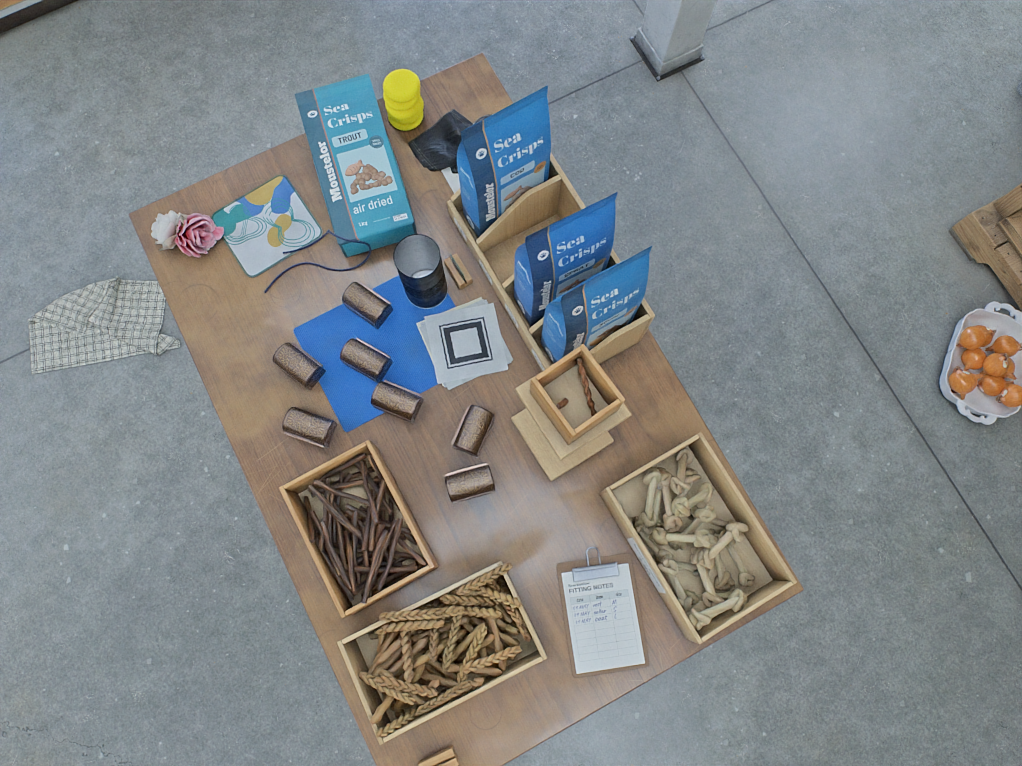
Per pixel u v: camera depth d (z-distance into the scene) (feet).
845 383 8.259
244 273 6.008
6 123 8.891
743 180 8.817
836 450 8.084
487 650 5.199
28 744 7.316
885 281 8.543
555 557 5.521
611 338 5.285
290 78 9.068
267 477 5.633
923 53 9.251
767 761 7.358
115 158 8.797
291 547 5.517
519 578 5.483
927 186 8.828
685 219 8.693
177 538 7.794
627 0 9.378
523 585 5.472
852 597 7.730
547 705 5.284
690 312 8.430
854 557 7.824
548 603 5.445
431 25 9.262
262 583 7.699
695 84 9.109
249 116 8.943
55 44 9.149
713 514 5.345
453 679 5.045
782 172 8.847
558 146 8.893
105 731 7.353
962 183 8.842
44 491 7.890
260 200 6.146
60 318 8.307
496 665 5.321
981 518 7.931
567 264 4.968
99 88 9.012
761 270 8.557
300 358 5.646
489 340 5.885
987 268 8.595
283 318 5.924
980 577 7.789
